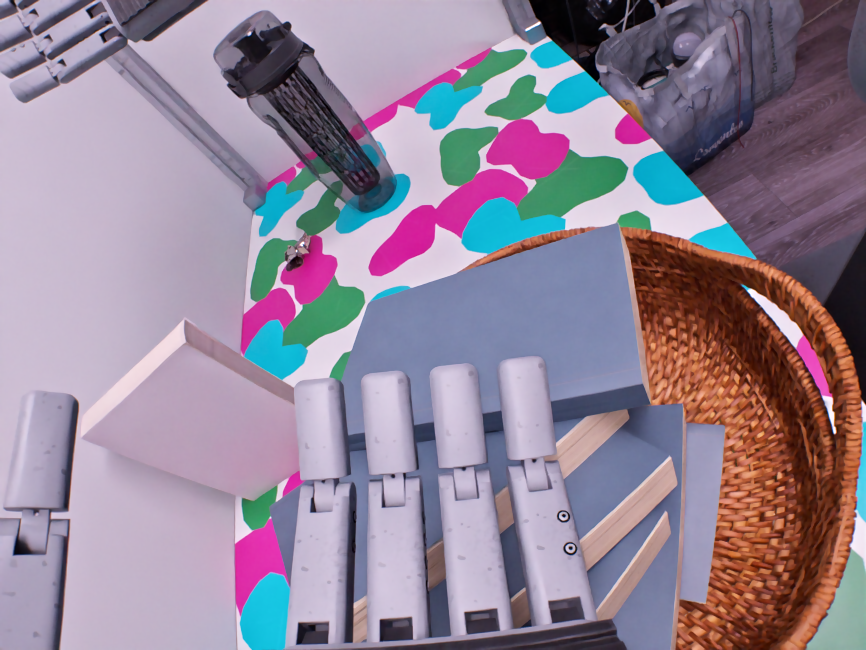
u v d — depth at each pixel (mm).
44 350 353
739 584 247
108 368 407
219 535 437
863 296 321
